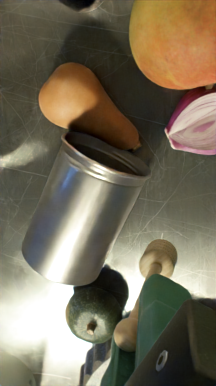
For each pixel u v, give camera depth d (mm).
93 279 447
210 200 468
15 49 453
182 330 70
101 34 434
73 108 398
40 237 417
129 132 432
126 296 522
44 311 548
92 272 435
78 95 394
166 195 475
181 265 497
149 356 79
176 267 499
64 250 409
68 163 389
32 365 578
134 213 487
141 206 483
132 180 390
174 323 75
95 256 422
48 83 404
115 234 425
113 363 150
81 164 381
